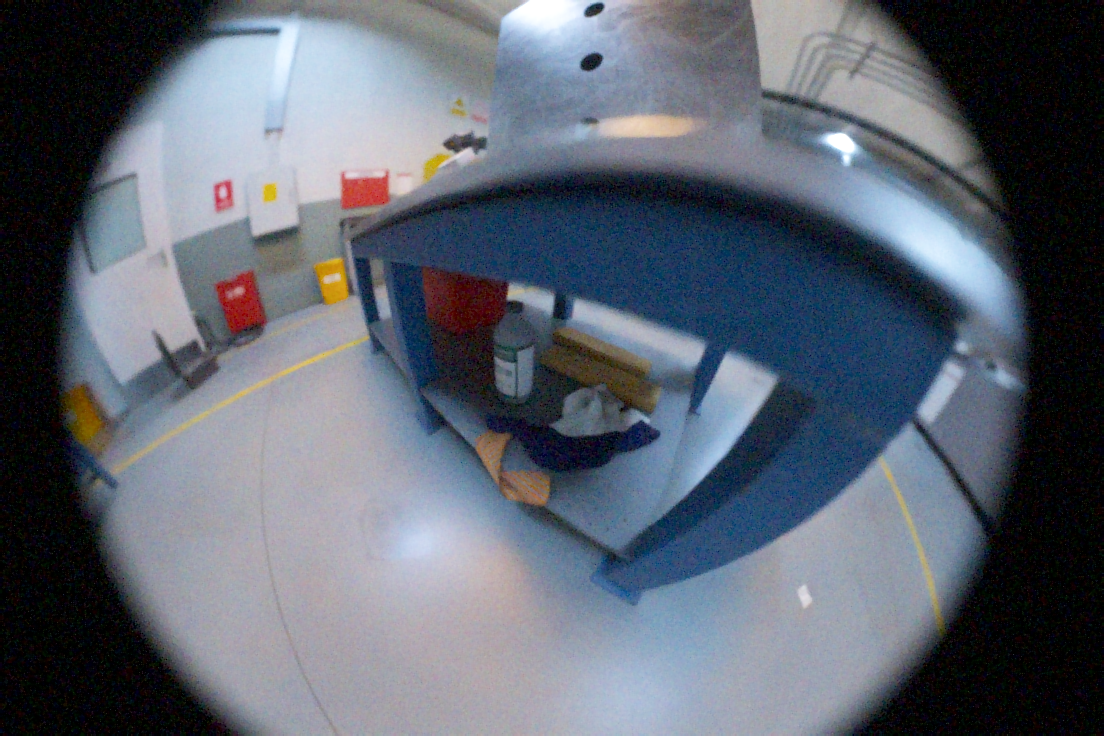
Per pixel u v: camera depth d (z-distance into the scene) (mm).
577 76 191
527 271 174
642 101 171
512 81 245
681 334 118
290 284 1482
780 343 79
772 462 96
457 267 234
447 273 690
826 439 66
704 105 130
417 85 1340
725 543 132
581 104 218
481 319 934
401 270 425
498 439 454
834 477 61
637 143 61
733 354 100
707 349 701
